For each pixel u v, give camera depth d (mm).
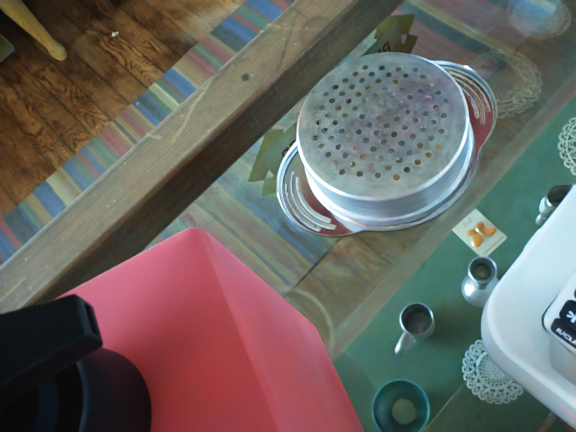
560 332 200
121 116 1539
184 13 1671
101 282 142
